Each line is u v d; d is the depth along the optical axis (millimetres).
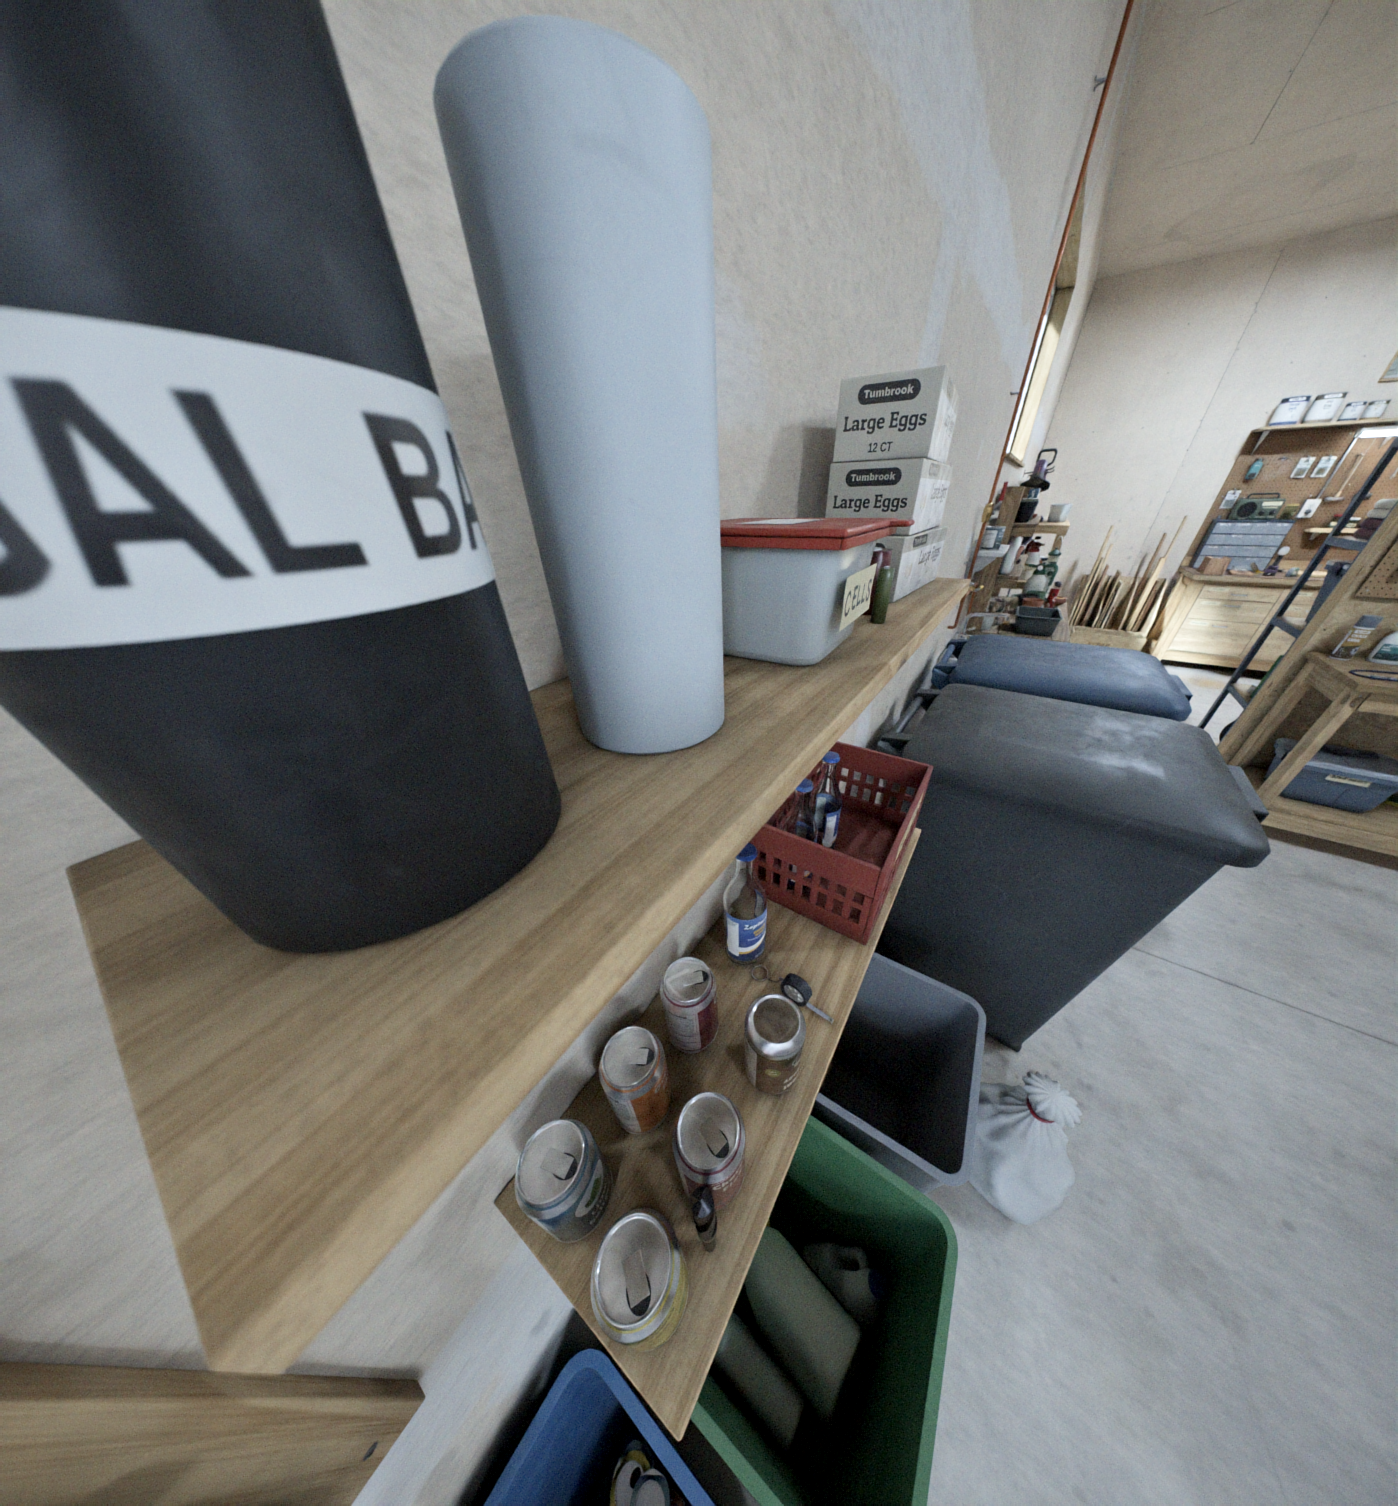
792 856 640
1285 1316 963
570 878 143
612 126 107
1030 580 3128
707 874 156
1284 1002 1548
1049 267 1574
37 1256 177
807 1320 809
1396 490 3551
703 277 136
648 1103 416
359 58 156
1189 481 4132
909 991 1104
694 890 151
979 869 1127
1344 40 1836
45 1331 185
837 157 396
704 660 198
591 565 162
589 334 126
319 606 82
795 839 619
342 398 77
